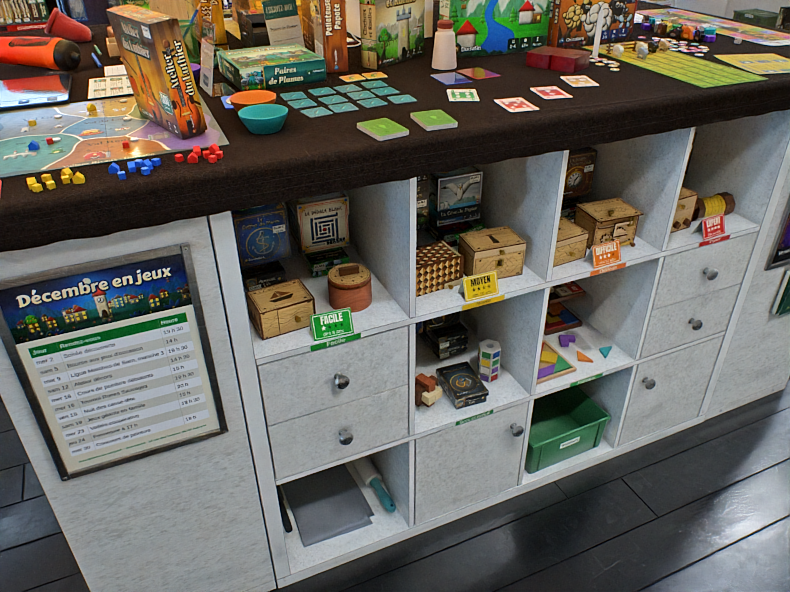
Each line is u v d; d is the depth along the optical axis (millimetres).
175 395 1225
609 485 1926
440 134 1173
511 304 1667
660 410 1999
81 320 1073
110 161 1068
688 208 1686
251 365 1264
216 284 1149
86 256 1028
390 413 1500
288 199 1097
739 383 2126
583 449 1973
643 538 1768
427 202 1554
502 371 1773
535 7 1687
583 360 1802
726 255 1739
